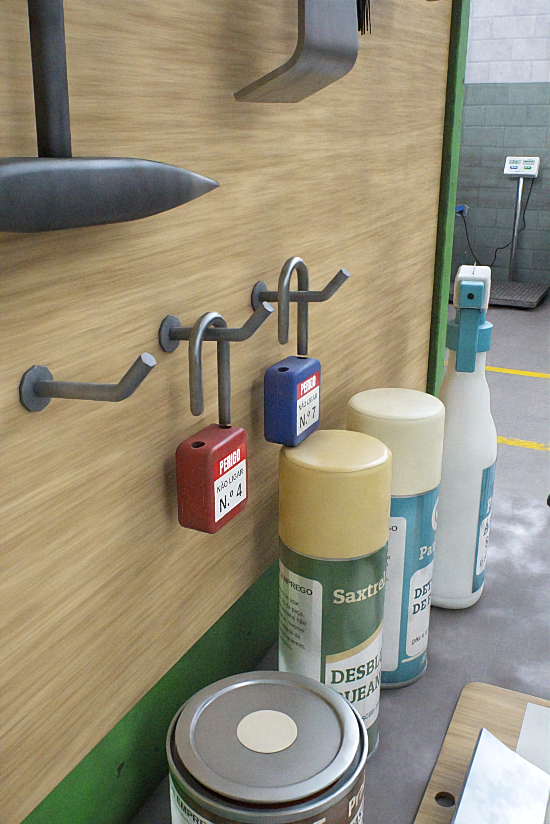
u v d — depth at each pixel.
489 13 5.799
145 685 0.413
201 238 0.396
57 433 0.323
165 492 0.402
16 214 0.235
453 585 0.651
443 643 0.622
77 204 0.256
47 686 0.342
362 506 0.441
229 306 0.431
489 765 0.478
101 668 0.376
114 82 0.321
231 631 0.547
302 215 0.495
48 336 0.310
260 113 0.429
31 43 0.246
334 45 0.338
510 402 3.789
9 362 0.293
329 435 0.477
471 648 0.616
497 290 5.808
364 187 0.580
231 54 0.395
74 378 0.327
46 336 0.309
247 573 0.503
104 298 0.336
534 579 0.707
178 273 0.383
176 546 0.420
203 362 0.416
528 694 0.567
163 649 0.424
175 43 0.353
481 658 0.605
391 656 0.564
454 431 0.619
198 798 0.370
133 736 0.454
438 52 0.685
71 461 0.333
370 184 0.589
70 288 0.317
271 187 0.453
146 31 0.334
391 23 0.578
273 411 0.455
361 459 0.445
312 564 0.453
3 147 0.276
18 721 0.328
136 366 0.279
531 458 3.178
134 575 0.389
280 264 0.478
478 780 0.465
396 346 0.705
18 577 0.315
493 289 5.840
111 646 0.380
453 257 6.440
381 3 0.556
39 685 0.337
